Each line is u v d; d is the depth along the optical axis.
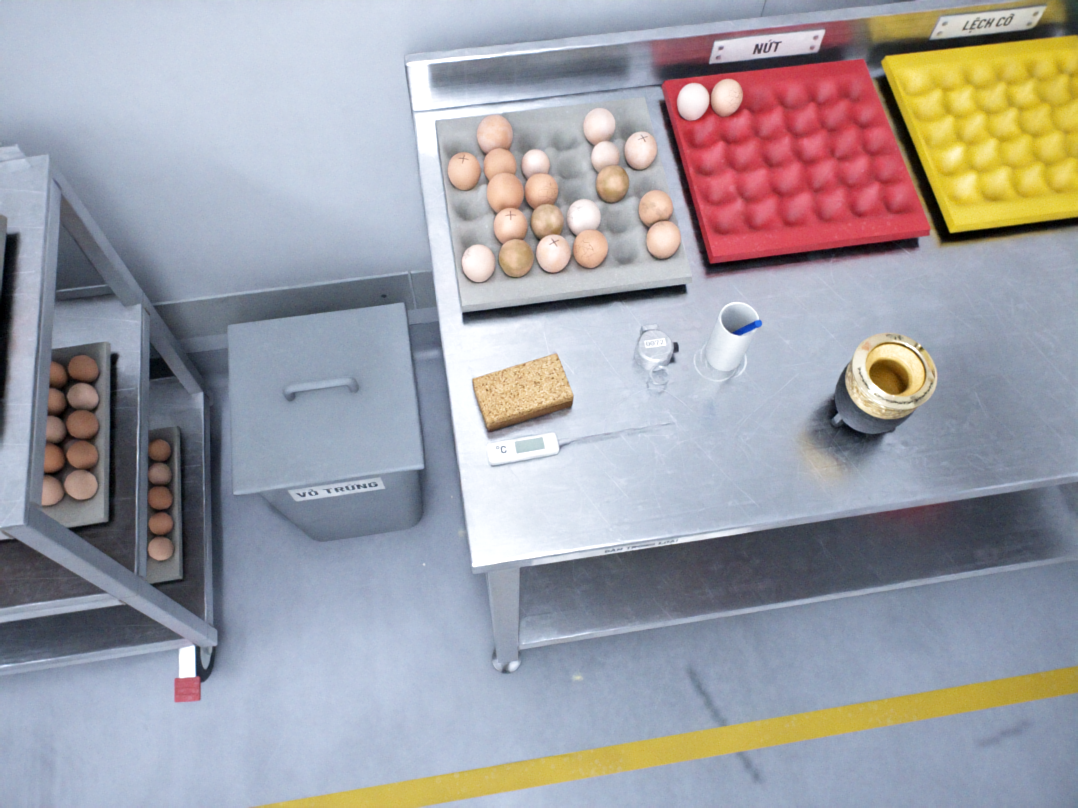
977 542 1.739
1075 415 1.142
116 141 1.414
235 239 1.675
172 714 1.812
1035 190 1.264
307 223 1.667
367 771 1.777
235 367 1.630
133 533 1.385
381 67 1.365
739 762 1.797
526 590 1.685
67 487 1.352
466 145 1.274
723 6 1.364
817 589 1.696
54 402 1.411
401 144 1.520
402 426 1.590
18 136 1.373
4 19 1.192
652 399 1.140
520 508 1.079
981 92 1.326
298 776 1.770
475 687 1.845
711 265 1.222
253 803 1.749
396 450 1.572
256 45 1.293
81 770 1.767
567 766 1.787
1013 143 1.288
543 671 1.860
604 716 1.827
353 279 1.843
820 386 1.152
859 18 1.291
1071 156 1.268
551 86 1.315
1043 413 1.143
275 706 1.822
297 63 1.333
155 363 2.015
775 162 1.287
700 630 1.900
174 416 1.833
